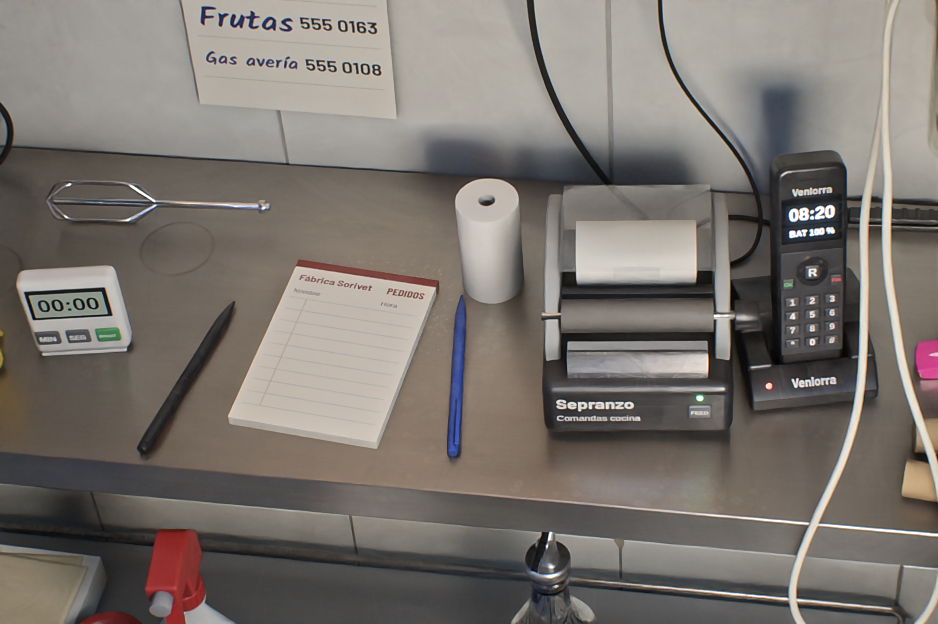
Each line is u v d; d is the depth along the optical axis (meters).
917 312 1.396
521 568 1.876
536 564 1.505
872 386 1.336
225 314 1.428
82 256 1.488
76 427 1.374
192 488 1.357
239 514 1.886
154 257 1.482
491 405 1.363
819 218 1.287
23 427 1.377
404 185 1.518
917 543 1.275
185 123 1.534
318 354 1.395
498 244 1.387
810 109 1.426
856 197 1.479
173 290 1.458
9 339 1.435
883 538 1.277
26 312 1.389
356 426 1.348
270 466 1.339
